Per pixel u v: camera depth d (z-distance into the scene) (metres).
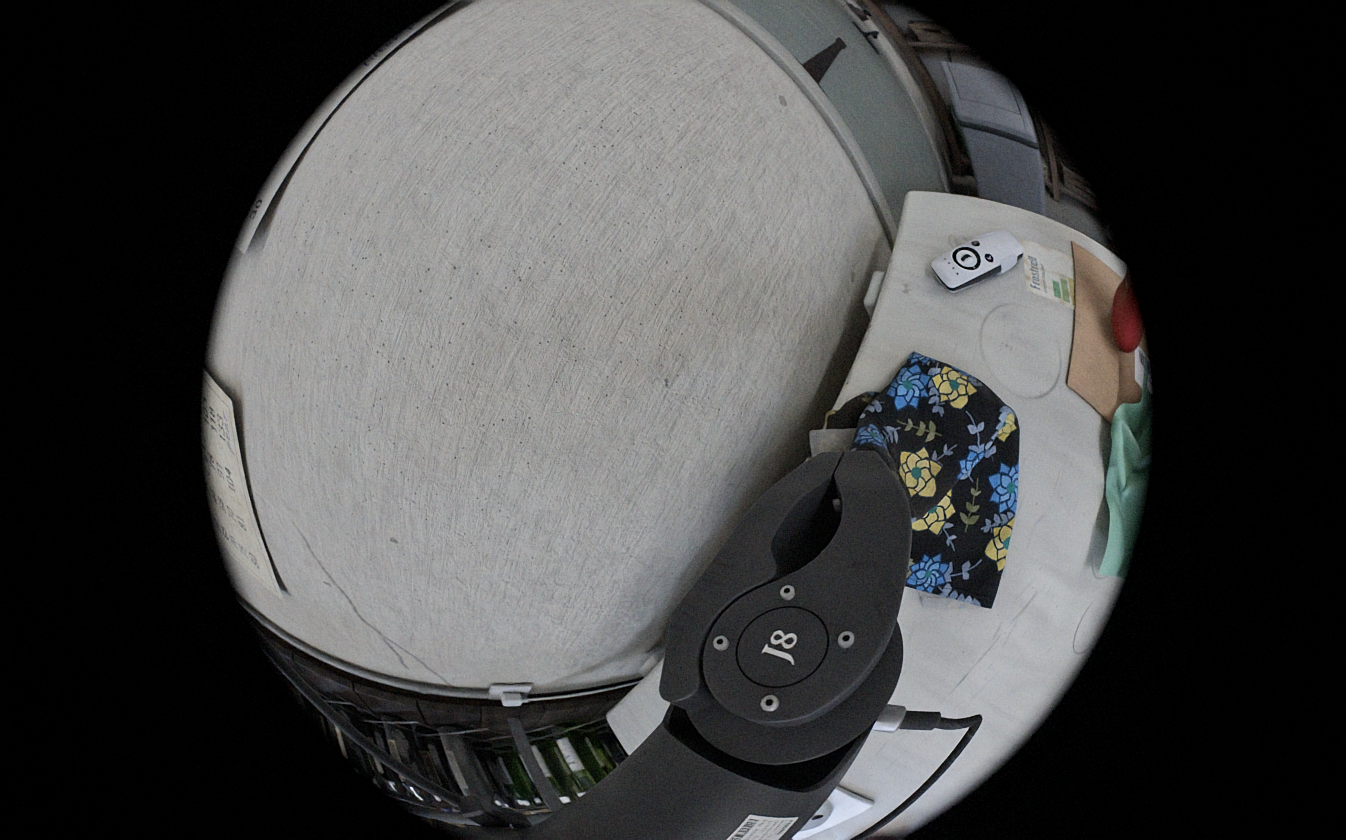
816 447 0.262
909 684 0.123
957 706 0.071
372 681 0.159
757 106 0.202
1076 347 0.071
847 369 0.481
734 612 0.071
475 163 0.123
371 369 0.139
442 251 0.142
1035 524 0.095
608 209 0.195
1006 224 0.128
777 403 0.396
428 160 0.099
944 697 0.088
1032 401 0.120
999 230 0.131
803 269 0.333
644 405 0.285
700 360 0.300
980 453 0.146
